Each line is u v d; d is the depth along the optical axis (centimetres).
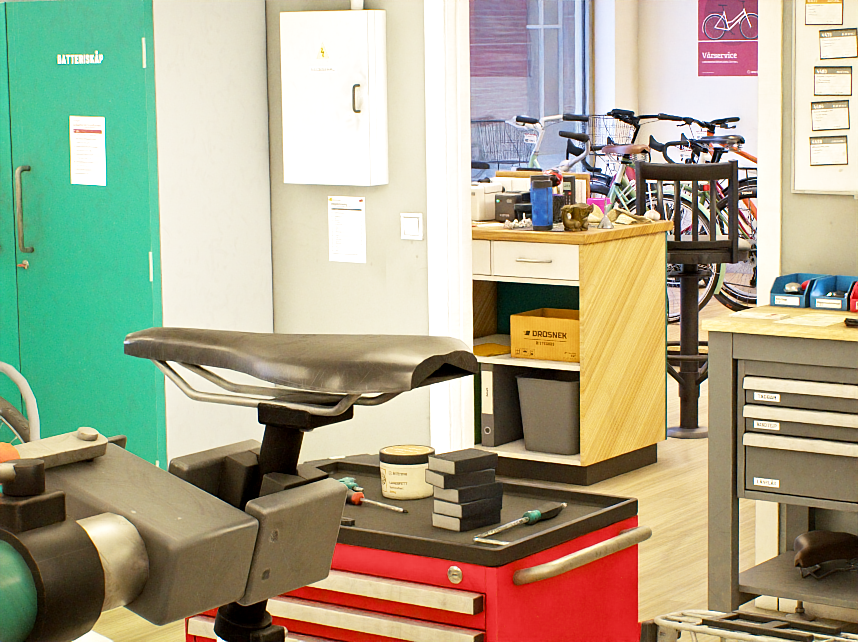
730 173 840.9
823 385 531.3
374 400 142.8
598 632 372.5
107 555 130.4
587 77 1393.8
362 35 656.0
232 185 681.3
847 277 577.8
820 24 577.6
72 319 675.7
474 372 139.4
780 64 586.2
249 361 141.4
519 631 351.3
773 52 587.0
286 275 698.6
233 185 681.7
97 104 658.5
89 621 128.4
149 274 654.2
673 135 1401.7
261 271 695.8
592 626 370.7
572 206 771.3
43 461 128.0
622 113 1236.7
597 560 370.6
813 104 581.6
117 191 657.9
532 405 789.0
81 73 660.9
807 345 533.8
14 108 679.7
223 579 137.1
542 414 787.2
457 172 660.0
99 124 658.9
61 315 678.3
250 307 692.4
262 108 690.9
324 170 670.7
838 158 579.2
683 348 871.4
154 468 142.3
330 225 685.3
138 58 646.4
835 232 583.9
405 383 133.6
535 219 775.9
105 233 662.9
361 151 661.4
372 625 357.6
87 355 673.7
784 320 544.4
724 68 1374.3
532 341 789.3
